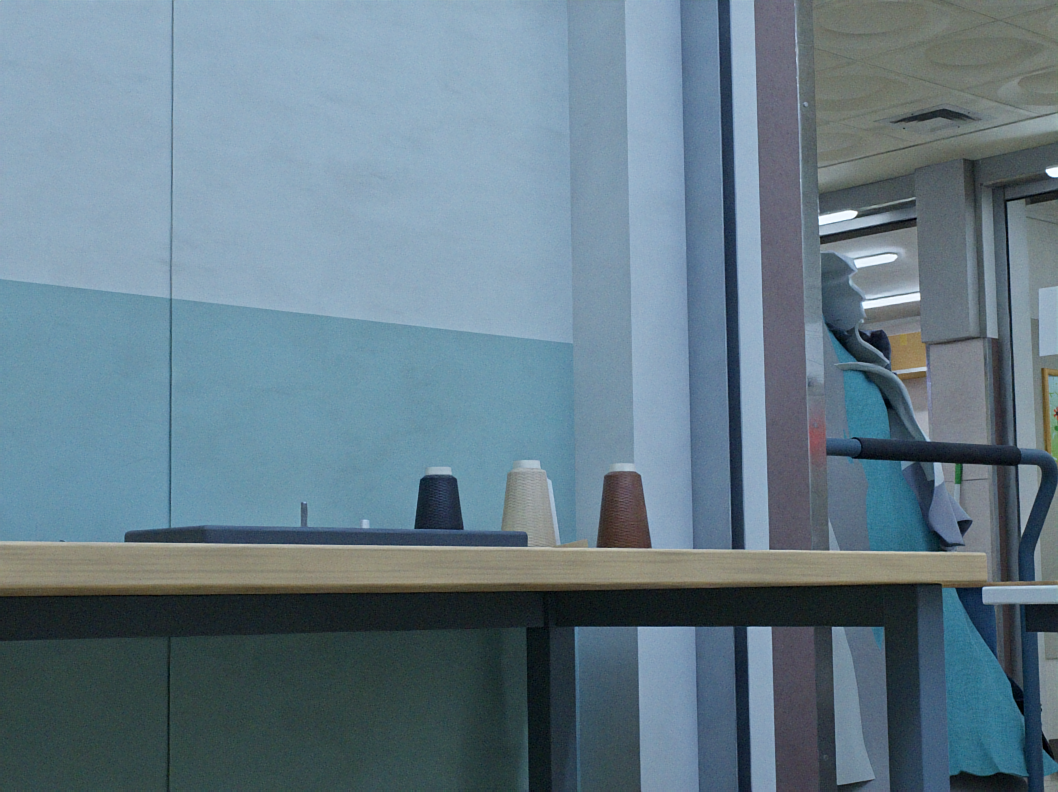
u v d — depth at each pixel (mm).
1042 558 8408
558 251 2243
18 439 1748
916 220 8900
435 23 2142
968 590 3066
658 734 2144
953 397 8217
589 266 2232
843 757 2668
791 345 2364
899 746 1710
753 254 2331
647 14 2238
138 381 1840
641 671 2134
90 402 1803
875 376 3037
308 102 2010
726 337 2223
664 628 2166
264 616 1830
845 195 8746
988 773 2833
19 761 1721
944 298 8187
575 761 2080
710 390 2203
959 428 8184
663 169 2233
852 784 2710
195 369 1885
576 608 2052
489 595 2027
